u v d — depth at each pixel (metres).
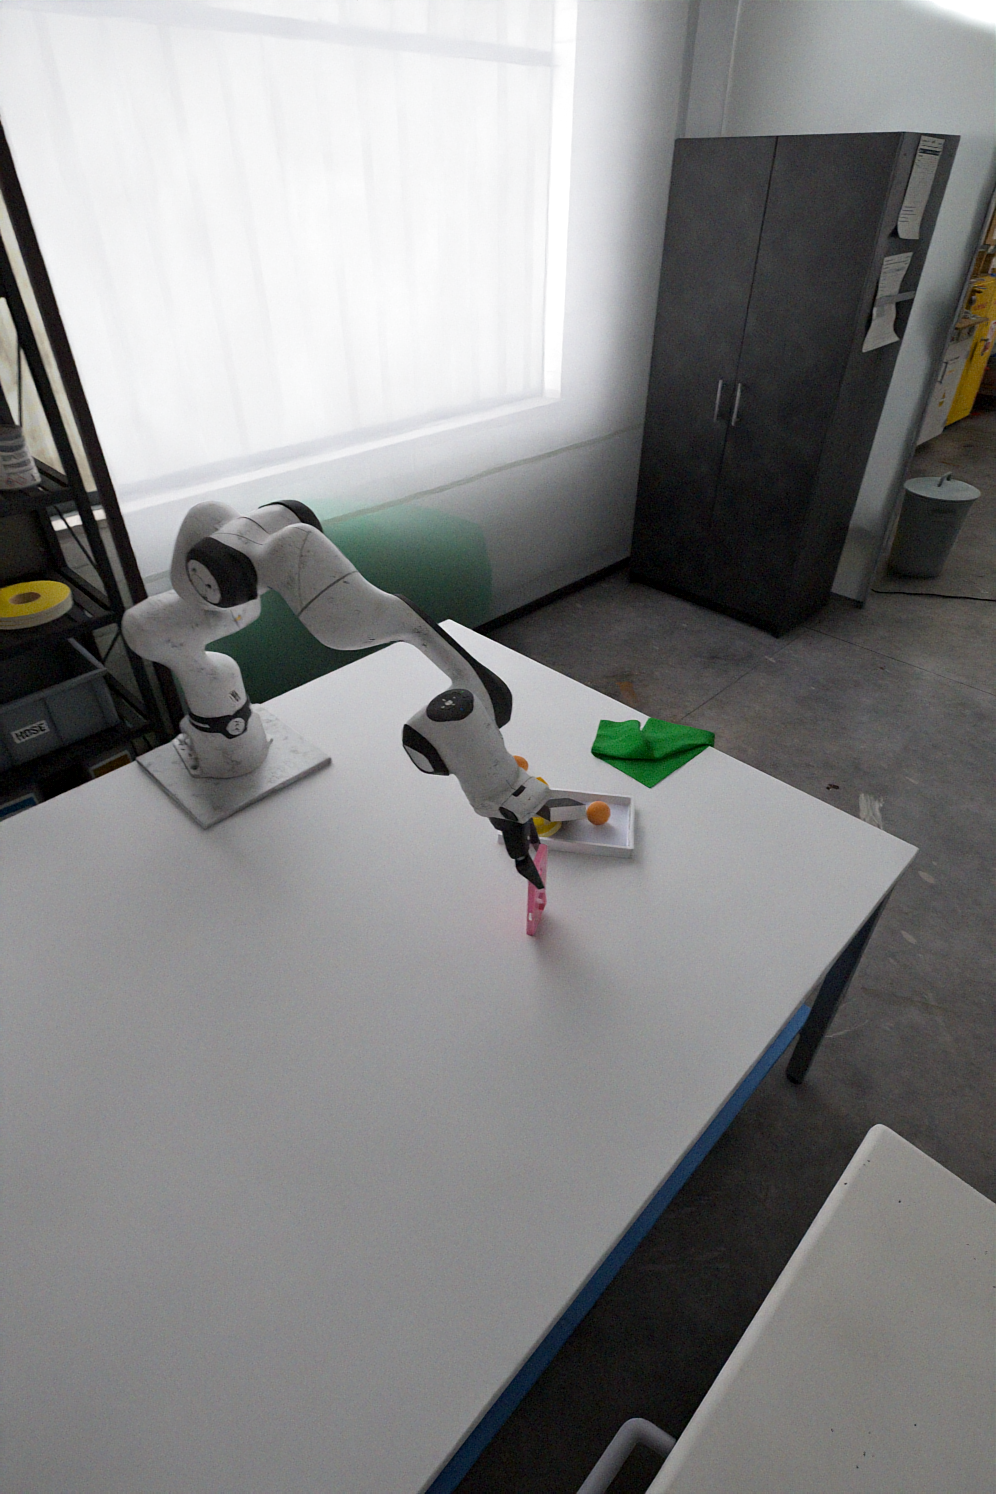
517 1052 1.083
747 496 3.430
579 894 1.320
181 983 1.177
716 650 3.571
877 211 2.631
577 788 1.547
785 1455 0.700
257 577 1.087
